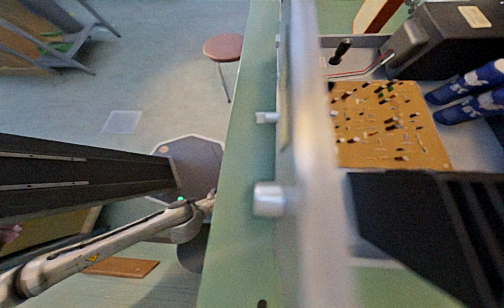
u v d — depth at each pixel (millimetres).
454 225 72
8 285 183
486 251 69
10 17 1152
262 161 192
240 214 170
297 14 93
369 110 177
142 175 498
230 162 193
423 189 86
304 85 72
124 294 445
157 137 1053
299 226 52
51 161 299
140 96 1205
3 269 501
